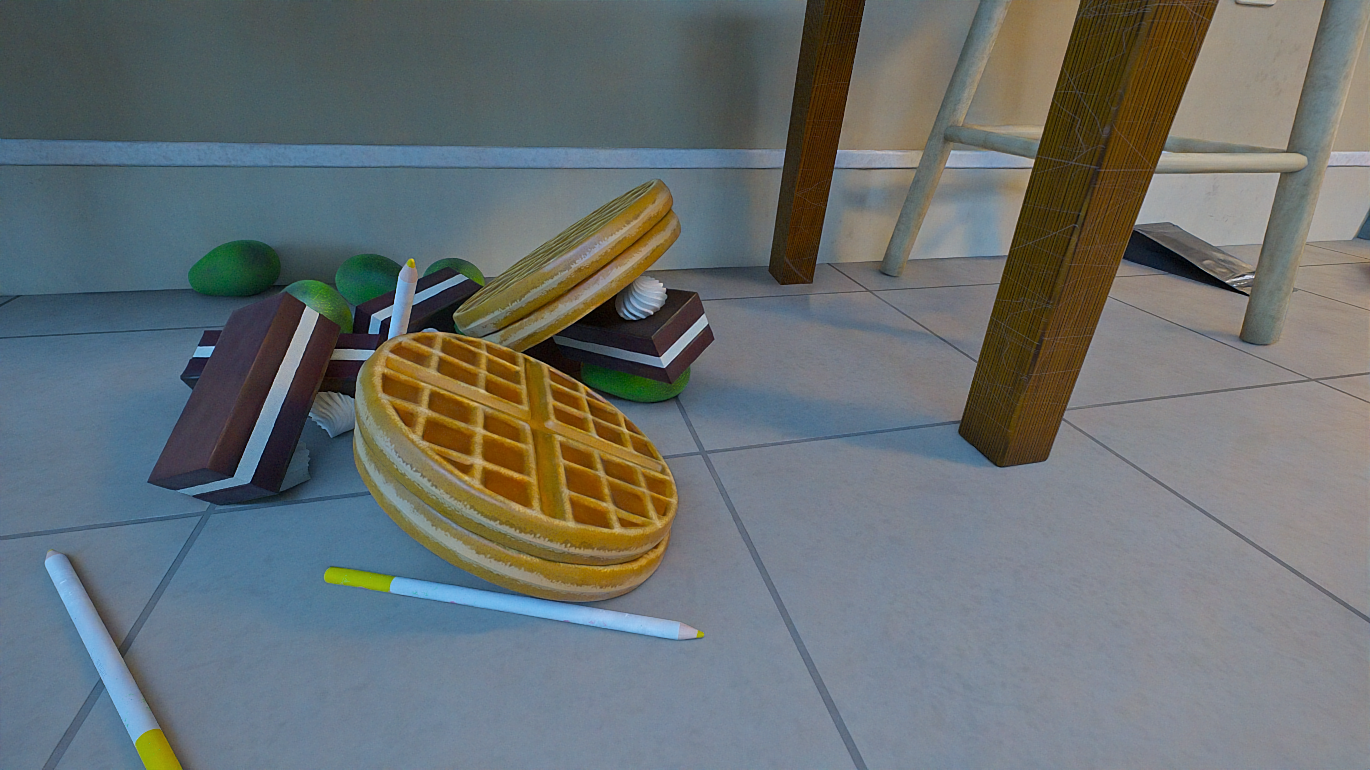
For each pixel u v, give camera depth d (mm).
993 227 935
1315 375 618
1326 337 711
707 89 749
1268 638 325
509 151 708
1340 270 966
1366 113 1041
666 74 729
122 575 329
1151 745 270
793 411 511
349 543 356
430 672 286
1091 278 389
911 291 793
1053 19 824
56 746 251
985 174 890
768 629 315
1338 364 645
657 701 278
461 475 254
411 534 263
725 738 264
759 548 367
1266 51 934
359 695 274
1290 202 623
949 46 803
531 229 758
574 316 382
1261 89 963
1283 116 998
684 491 411
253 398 360
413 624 309
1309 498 436
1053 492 428
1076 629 324
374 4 629
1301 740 276
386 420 261
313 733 259
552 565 271
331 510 380
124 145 616
